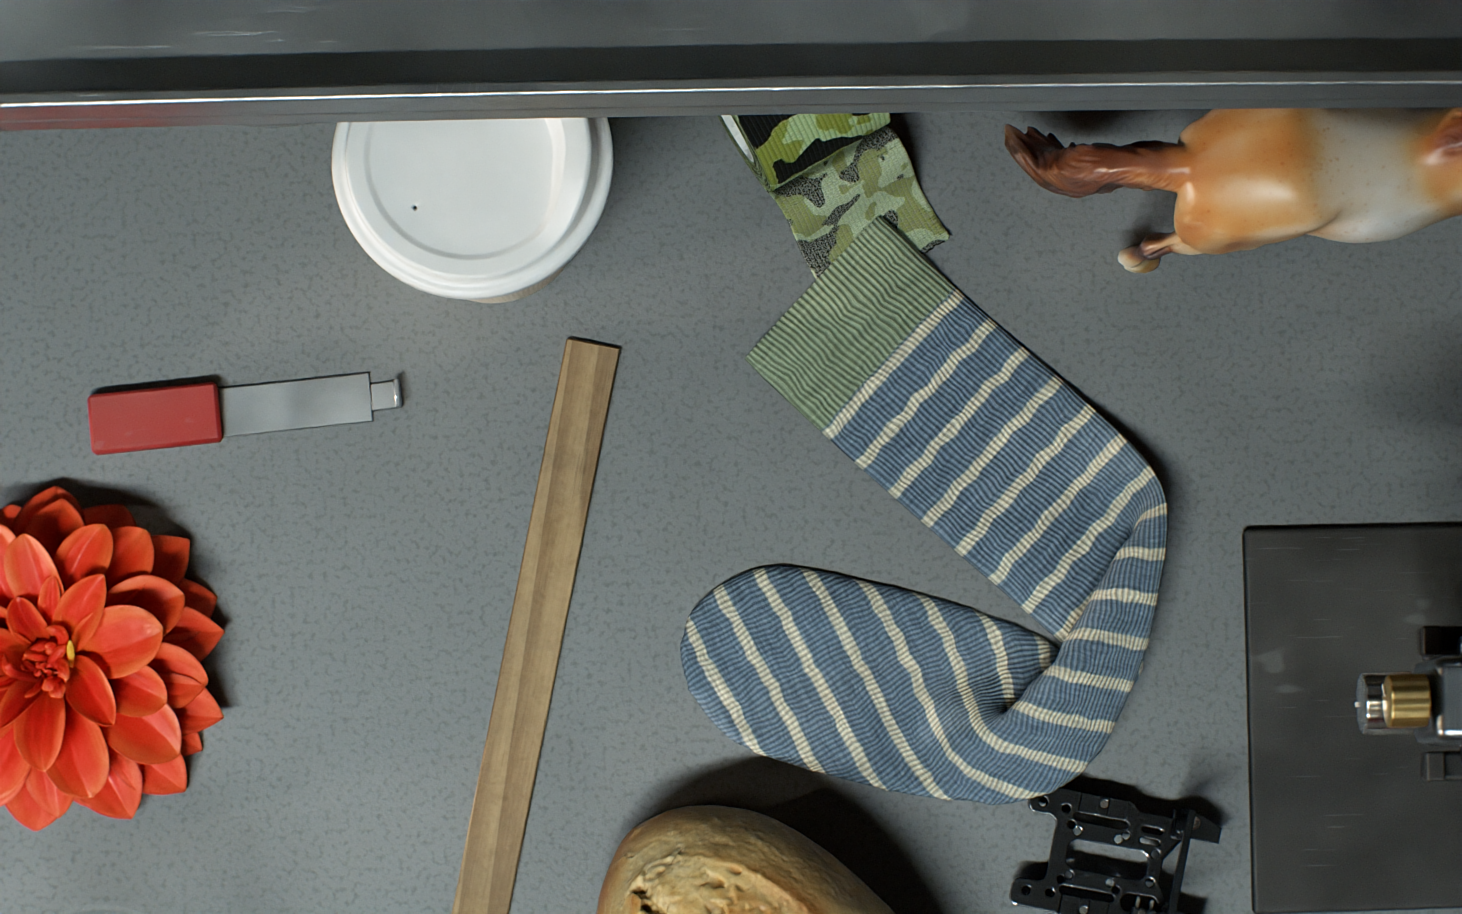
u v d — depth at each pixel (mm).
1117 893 1269
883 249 1298
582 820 1282
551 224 1176
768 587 1285
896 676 1283
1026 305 1302
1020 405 1295
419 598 1290
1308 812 1278
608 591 1290
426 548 1292
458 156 1181
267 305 1300
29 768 1246
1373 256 1304
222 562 1291
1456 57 905
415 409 1297
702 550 1292
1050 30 905
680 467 1295
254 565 1291
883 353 1295
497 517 1293
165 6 905
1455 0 906
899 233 1300
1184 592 1291
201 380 1297
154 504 1293
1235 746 1286
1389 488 1296
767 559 1292
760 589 1285
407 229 1178
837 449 1296
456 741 1285
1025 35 905
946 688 1283
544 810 1282
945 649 1285
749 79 885
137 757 1251
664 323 1300
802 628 1283
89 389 1297
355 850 1280
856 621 1284
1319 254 1304
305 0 905
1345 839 1278
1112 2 906
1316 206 1181
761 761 1284
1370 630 1285
